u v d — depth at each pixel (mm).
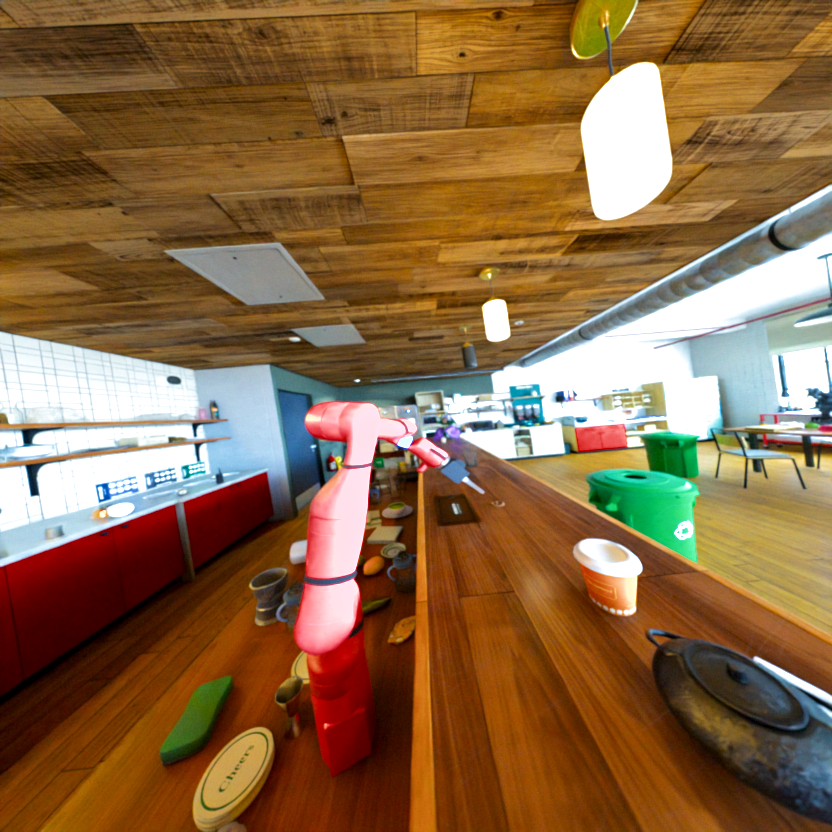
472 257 1235
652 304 2442
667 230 1159
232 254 1060
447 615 373
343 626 363
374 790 344
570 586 410
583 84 597
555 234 1120
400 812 323
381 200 866
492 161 761
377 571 810
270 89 557
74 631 1269
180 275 1171
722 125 716
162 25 456
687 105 658
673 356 5680
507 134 689
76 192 747
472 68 552
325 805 334
